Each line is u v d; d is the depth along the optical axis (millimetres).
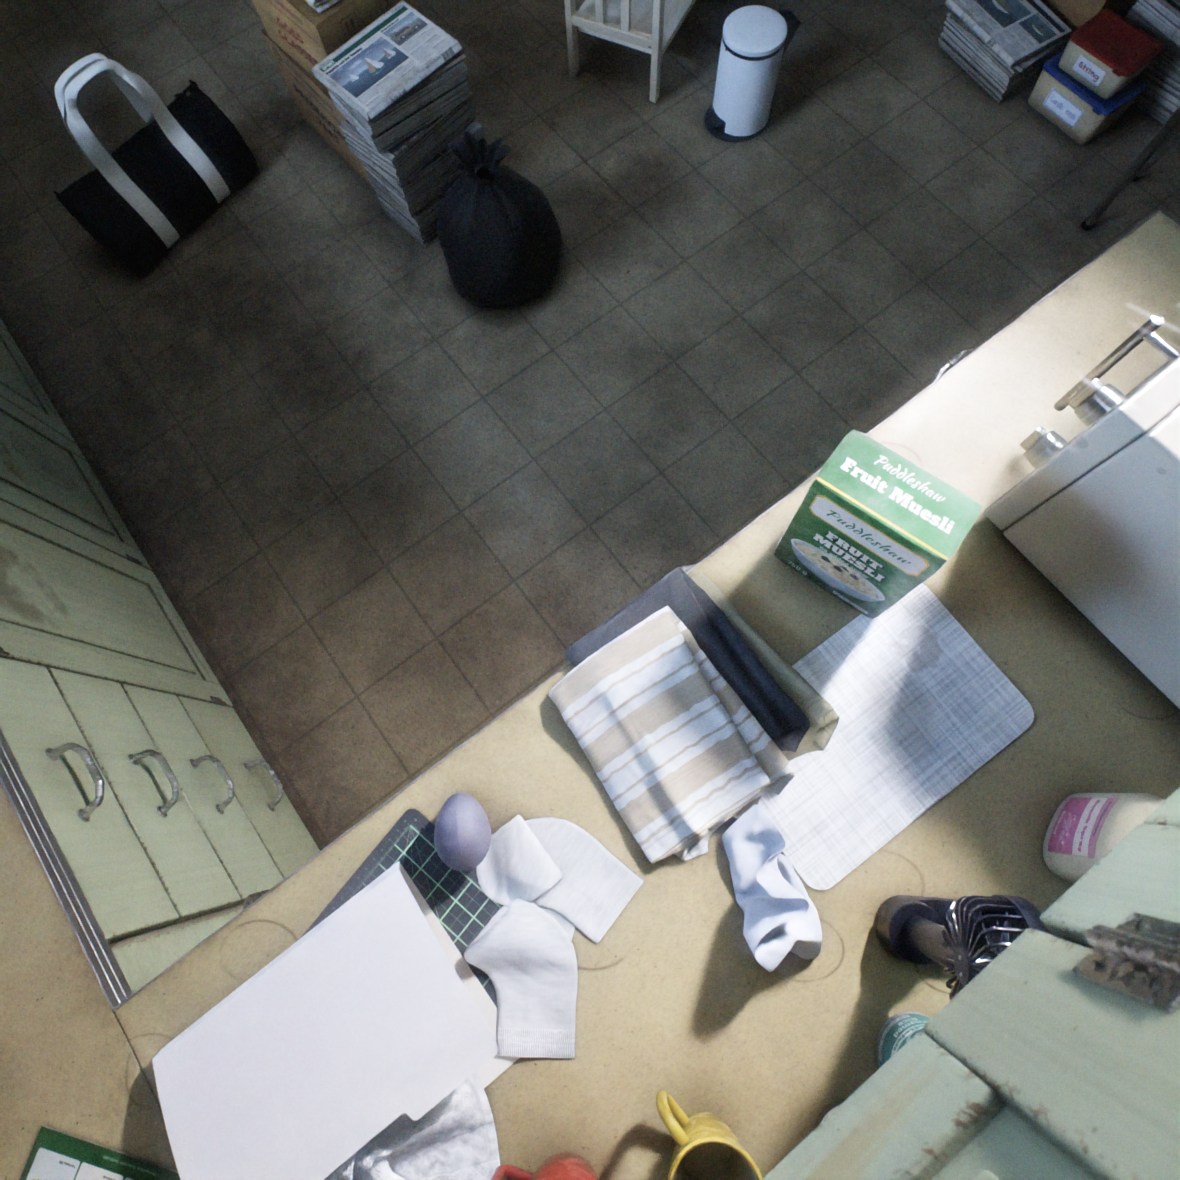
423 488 1912
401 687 1763
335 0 1737
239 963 778
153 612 1589
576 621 1794
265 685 1777
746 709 804
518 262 1898
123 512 1926
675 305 2045
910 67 2265
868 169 2157
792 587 876
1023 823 789
